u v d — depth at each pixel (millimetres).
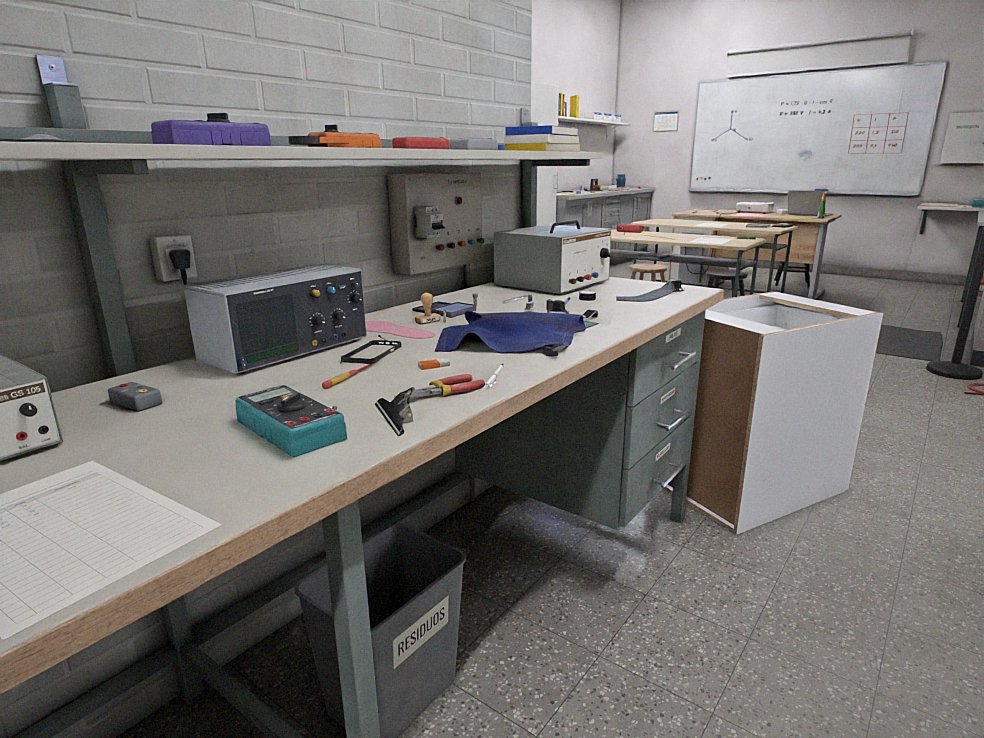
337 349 1349
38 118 1069
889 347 4236
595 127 7688
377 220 1726
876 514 2248
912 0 5962
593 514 1781
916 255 6476
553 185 6261
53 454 868
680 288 1925
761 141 7060
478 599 1827
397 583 1602
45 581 601
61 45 1076
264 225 1451
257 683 1538
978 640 1656
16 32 1024
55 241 1123
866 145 6470
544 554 2035
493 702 1478
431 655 1417
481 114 1994
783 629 1701
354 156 1257
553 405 1765
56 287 1137
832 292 6029
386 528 1551
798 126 6799
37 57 1047
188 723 1429
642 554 2030
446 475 2207
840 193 6654
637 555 2025
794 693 1496
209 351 1209
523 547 2072
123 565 625
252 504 736
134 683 1357
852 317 2118
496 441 1940
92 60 1116
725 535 2130
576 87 7171
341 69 1540
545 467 1845
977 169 5999
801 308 2451
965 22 5775
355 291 1364
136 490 769
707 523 2201
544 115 5907
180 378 1174
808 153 6808
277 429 865
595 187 7278
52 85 1038
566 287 1878
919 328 4719
